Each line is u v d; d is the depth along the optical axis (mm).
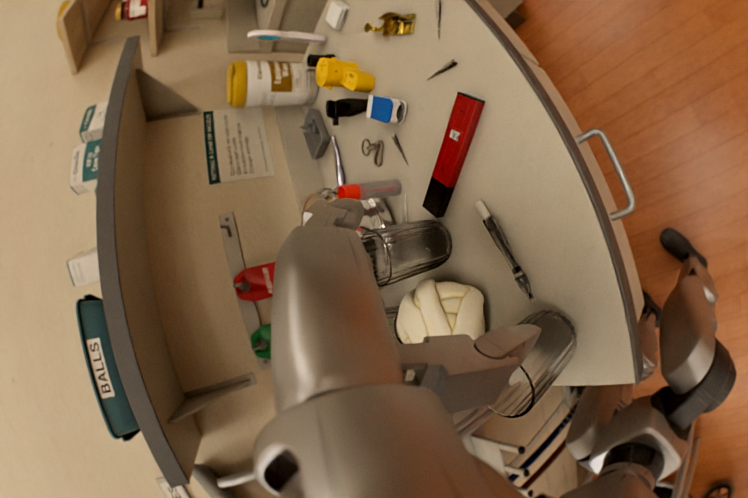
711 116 371
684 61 382
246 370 459
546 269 244
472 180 299
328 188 426
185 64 554
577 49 681
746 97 230
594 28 594
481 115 267
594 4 548
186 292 447
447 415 60
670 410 187
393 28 315
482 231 303
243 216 542
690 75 384
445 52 279
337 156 533
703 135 416
